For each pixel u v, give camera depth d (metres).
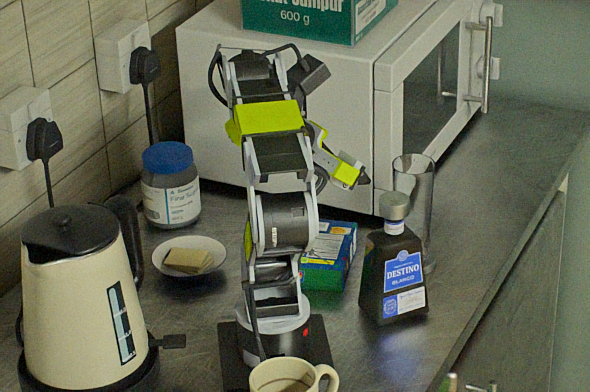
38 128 1.702
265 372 1.487
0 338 1.699
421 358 1.632
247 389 1.570
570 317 2.476
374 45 1.833
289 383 1.504
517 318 1.967
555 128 2.172
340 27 1.816
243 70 1.493
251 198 1.310
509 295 1.885
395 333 1.680
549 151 2.102
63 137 1.868
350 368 1.619
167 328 1.706
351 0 1.788
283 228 1.308
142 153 2.084
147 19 2.018
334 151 1.890
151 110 2.084
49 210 1.553
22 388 1.589
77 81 1.871
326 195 1.936
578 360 2.517
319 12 1.819
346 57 1.803
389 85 1.792
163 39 2.071
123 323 1.541
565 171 2.074
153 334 1.696
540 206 1.956
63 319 1.506
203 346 1.669
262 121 1.374
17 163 1.705
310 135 1.602
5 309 1.757
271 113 1.391
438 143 2.043
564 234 2.392
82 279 1.487
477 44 2.130
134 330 1.564
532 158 2.083
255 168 1.281
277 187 1.972
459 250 1.850
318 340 1.647
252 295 1.537
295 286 1.586
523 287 1.961
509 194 1.984
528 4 2.203
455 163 2.076
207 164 2.013
